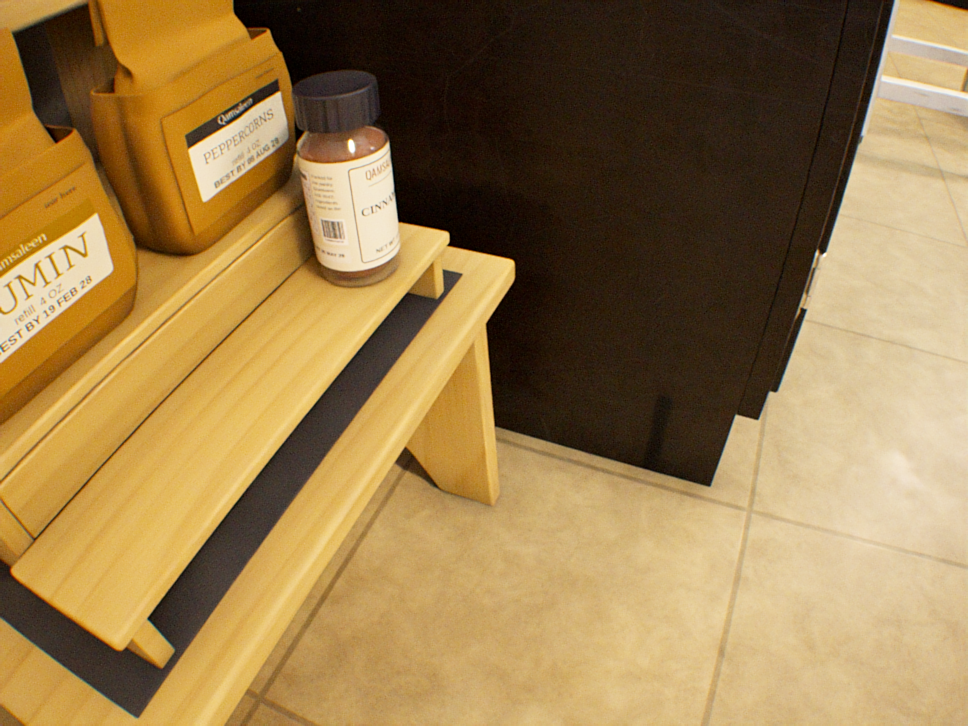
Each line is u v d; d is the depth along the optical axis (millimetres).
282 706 439
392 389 352
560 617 493
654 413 550
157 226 289
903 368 691
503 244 500
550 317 528
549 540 546
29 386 229
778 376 502
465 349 393
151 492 250
